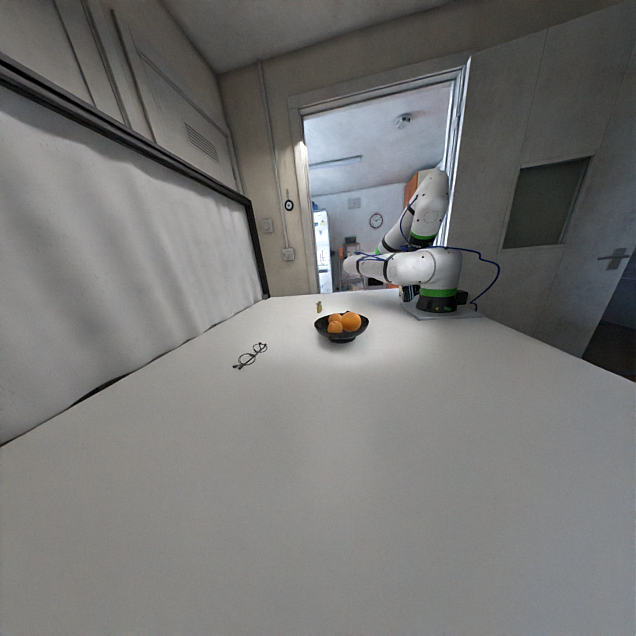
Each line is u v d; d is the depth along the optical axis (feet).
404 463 0.758
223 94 3.628
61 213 1.339
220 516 0.653
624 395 0.941
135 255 1.796
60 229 1.325
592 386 1.021
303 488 0.711
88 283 1.456
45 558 0.586
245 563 0.542
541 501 0.599
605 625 0.390
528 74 2.677
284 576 0.512
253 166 4.012
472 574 0.480
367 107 4.707
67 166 1.389
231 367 1.626
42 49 1.476
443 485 0.673
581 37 2.427
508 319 3.922
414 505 0.628
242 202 3.617
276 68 3.369
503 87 2.794
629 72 2.412
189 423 1.072
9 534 0.651
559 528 0.538
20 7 1.373
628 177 2.744
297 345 1.916
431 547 0.534
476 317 2.120
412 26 2.929
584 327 3.579
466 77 2.916
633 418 0.821
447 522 0.580
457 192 3.412
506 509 0.592
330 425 0.968
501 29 2.795
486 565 0.491
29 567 0.568
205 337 2.403
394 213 10.886
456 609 0.434
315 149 6.336
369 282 12.456
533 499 0.606
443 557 0.513
